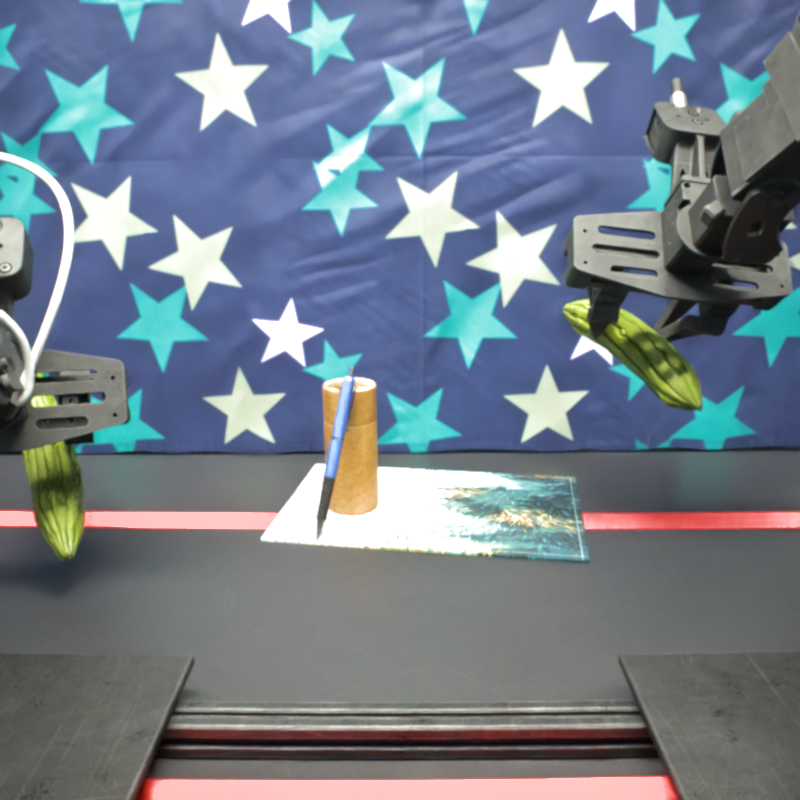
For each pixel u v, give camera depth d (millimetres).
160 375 756
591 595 501
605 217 486
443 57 665
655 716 347
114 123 689
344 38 663
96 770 316
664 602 491
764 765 315
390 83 671
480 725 352
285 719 357
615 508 636
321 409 767
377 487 632
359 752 355
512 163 697
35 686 371
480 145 691
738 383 756
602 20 656
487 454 768
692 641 448
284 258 722
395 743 357
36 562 550
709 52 666
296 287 731
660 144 480
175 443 777
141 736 337
